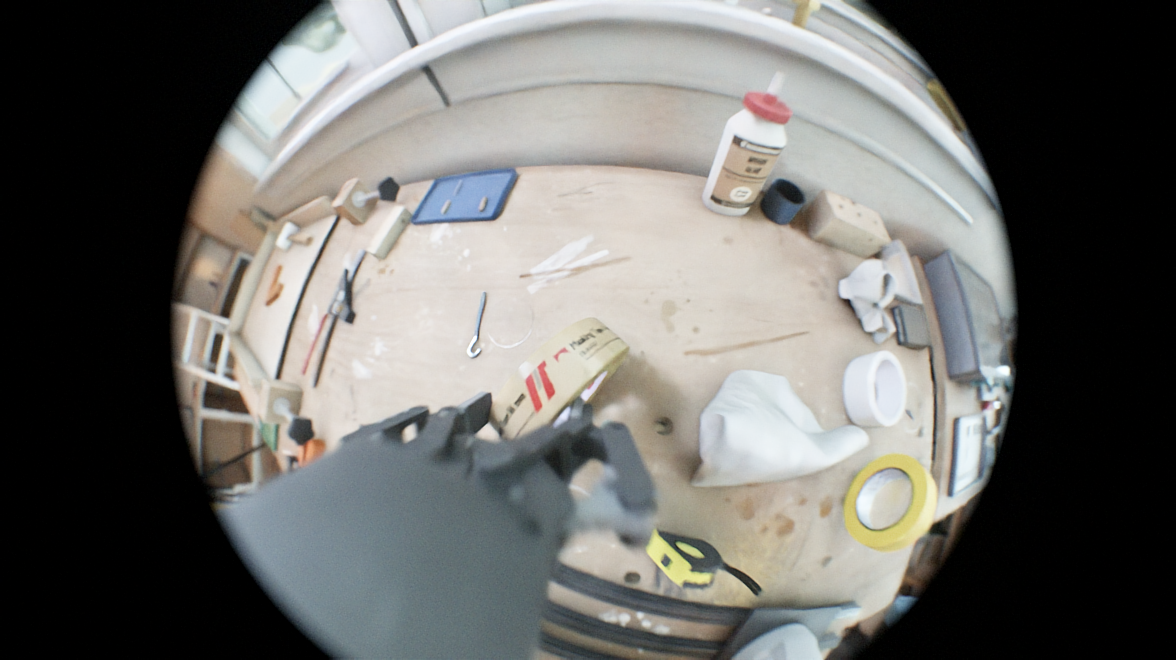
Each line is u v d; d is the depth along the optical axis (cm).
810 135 22.1
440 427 9.1
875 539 10.1
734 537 19.4
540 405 13.7
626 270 30.4
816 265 28.3
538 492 6.5
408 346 30.2
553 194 35.9
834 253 28.6
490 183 38.1
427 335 30.4
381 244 34.5
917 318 20.9
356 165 37.6
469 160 40.2
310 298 37.6
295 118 22.7
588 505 6.7
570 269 31.0
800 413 21.4
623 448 9.3
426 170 42.3
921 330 20.2
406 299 32.8
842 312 25.7
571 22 14.3
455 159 39.8
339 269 38.4
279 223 44.7
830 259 28.3
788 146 25.5
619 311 28.8
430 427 8.9
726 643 12.3
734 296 28.1
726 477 18.9
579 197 35.1
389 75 17.1
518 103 28.4
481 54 19.1
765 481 18.5
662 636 15.0
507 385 14.4
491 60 20.2
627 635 14.9
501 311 30.3
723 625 13.7
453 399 27.3
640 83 23.7
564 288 30.4
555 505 6.0
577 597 18.6
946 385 17.8
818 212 27.3
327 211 41.8
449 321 30.7
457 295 31.8
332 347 32.1
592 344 15.9
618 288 29.7
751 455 15.8
